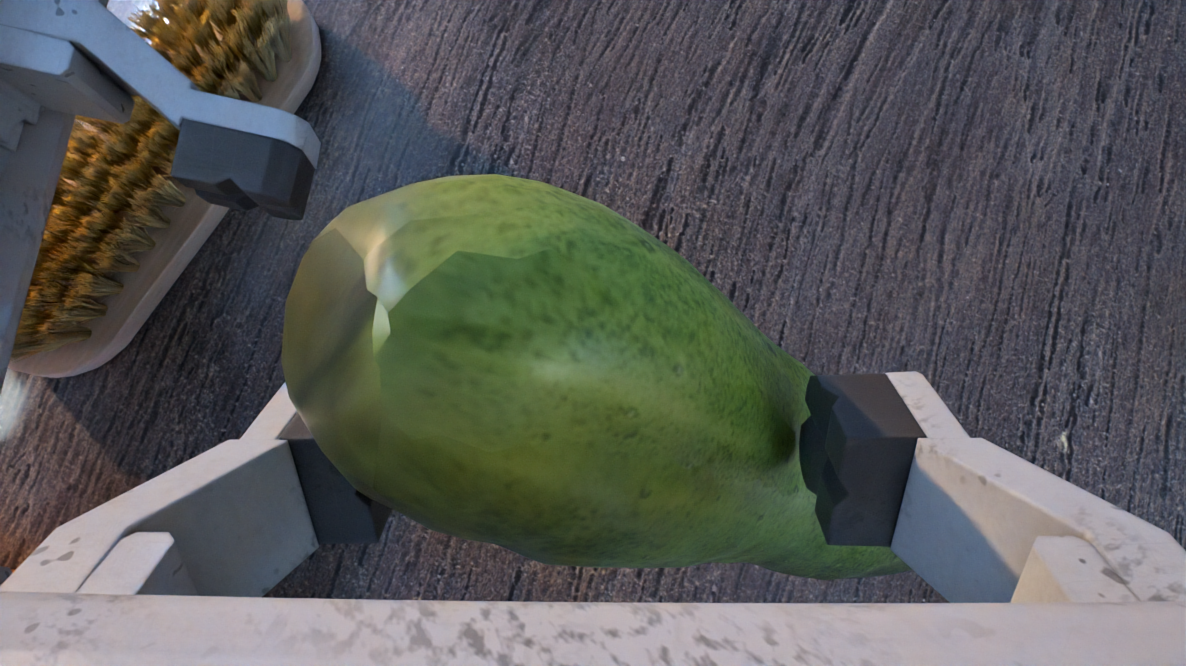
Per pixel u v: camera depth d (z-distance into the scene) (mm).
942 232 241
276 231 239
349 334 59
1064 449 229
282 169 110
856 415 85
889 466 82
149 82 106
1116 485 228
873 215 242
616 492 72
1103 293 238
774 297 237
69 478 225
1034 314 237
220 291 235
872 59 251
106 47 104
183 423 228
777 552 122
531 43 251
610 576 222
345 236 64
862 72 250
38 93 113
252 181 108
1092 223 242
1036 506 68
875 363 233
